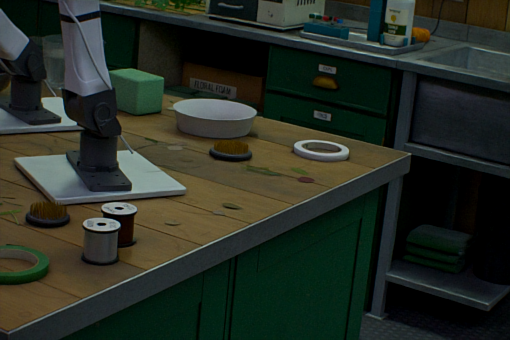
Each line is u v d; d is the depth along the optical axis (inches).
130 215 56.71
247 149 75.79
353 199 77.89
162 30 152.97
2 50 76.40
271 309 71.14
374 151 80.91
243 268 66.09
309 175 73.23
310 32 133.39
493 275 132.60
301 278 73.95
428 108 127.09
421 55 129.93
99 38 63.91
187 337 62.59
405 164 80.82
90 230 53.86
